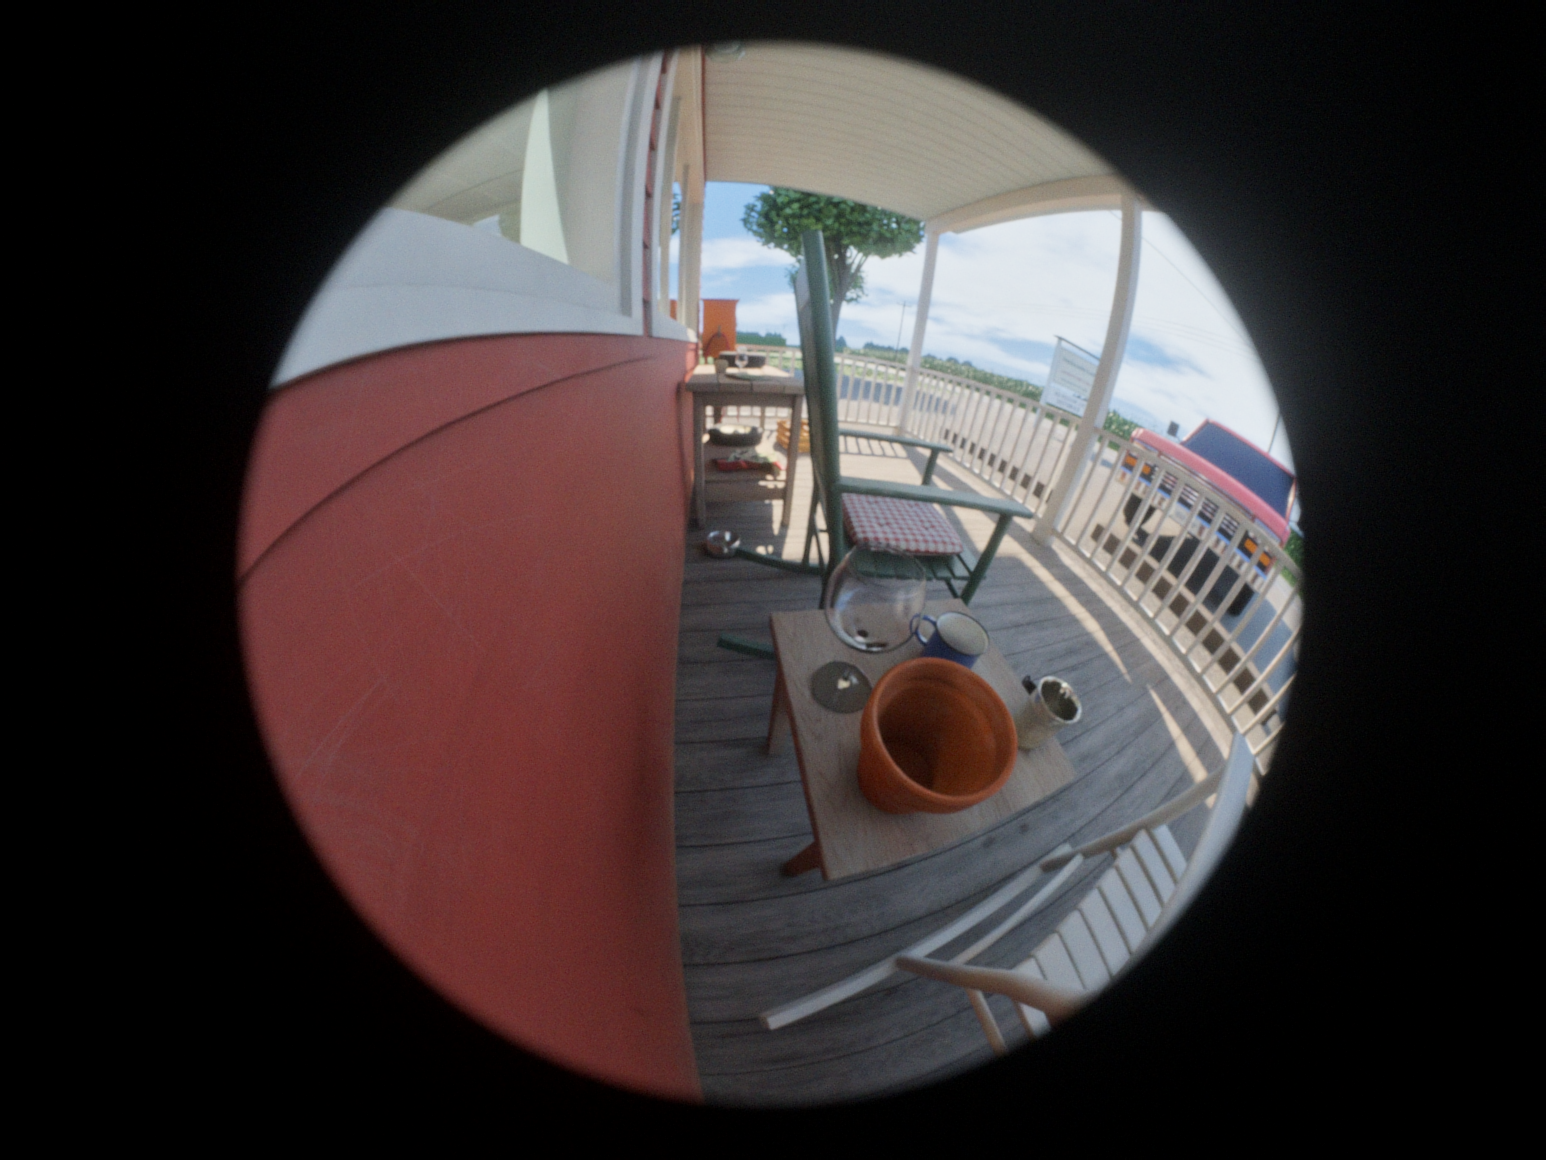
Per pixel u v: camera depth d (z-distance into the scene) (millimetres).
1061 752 351
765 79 589
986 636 435
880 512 1013
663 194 855
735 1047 256
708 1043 259
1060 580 1599
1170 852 208
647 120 231
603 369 388
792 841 652
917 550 882
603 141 207
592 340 317
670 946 395
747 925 491
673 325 1047
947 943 427
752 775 784
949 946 420
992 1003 270
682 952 427
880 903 527
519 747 182
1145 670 1036
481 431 161
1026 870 530
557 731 237
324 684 53
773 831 671
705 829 662
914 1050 217
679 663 1055
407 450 102
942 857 601
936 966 289
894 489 680
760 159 1540
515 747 178
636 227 364
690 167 1177
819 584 1426
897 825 300
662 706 751
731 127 1086
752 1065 219
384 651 87
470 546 155
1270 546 428
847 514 1005
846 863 269
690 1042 250
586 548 355
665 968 320
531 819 168
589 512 370
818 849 291
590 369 319
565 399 283
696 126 773
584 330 272
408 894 54
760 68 492
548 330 202
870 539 891
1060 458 1715
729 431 2239
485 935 80
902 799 230
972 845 615
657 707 707
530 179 216
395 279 60
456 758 123
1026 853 567
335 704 56
